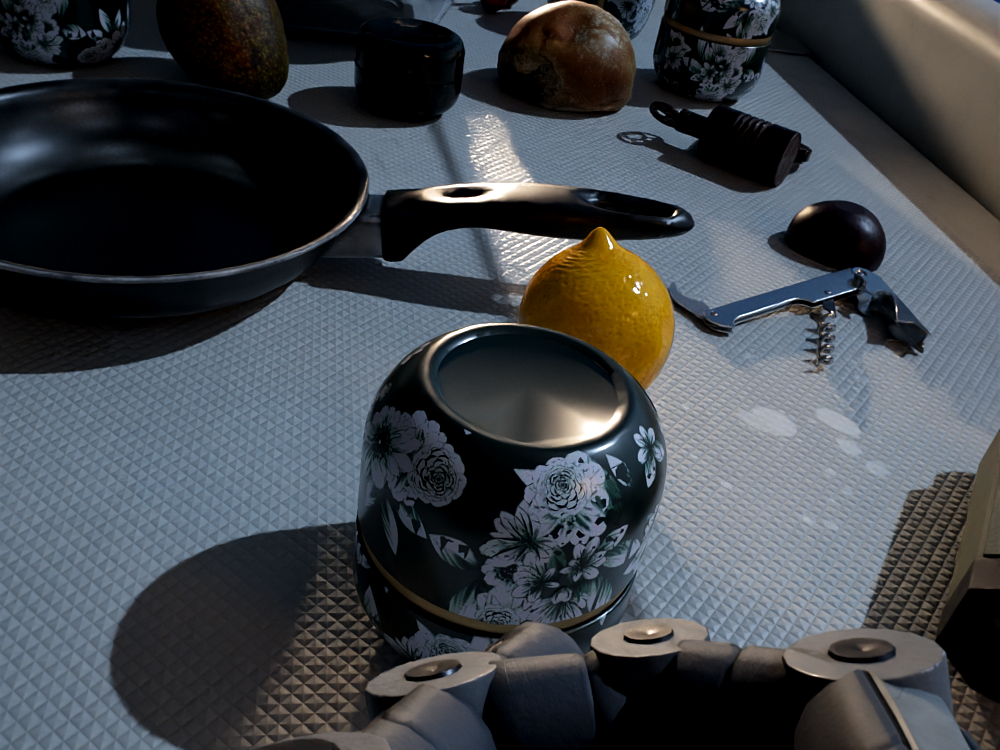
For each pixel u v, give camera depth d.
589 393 0.259
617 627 0.130
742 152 0.616
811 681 0.102
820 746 0.091
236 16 0.571
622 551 0.250
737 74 0.720
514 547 0.234
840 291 0.502
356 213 0.423
